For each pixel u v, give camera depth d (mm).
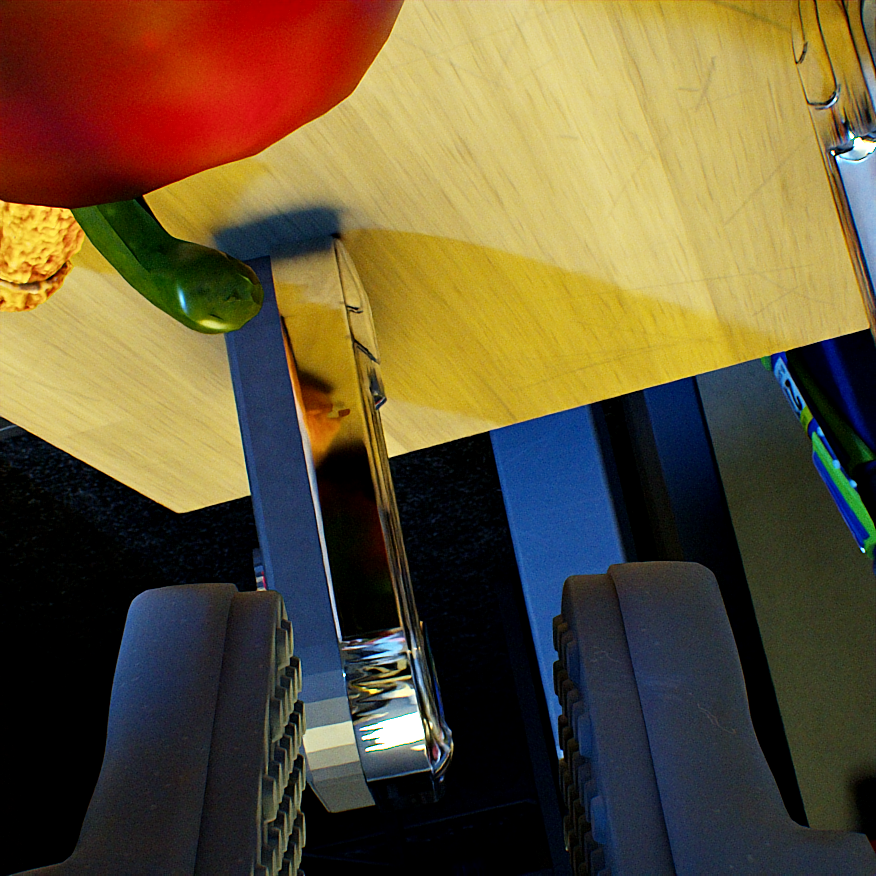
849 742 2215
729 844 105
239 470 457
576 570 494
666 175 340
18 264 288
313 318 312
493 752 6886
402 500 3461
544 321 399
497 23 277
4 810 2601
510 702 5885
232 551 3568
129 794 112
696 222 364
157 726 119
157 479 451
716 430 2358
